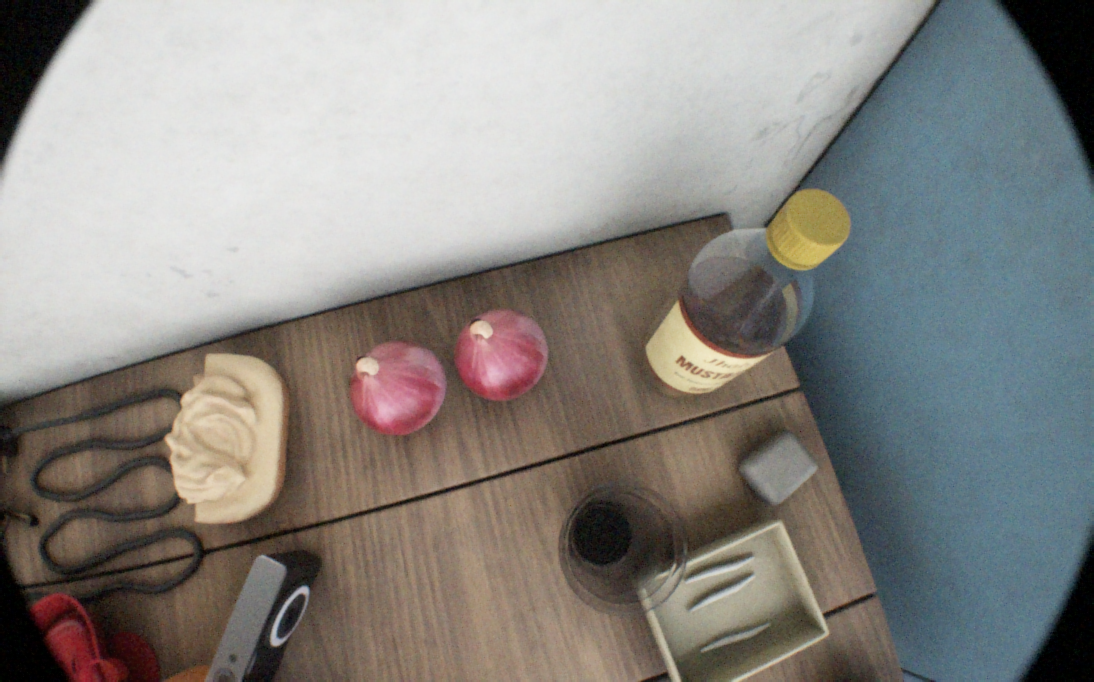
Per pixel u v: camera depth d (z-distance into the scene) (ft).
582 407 1.262
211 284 1.064
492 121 0.859
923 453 1.153
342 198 0.936
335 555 1.150
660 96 0.910
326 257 1.106
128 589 1.093
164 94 0.608
